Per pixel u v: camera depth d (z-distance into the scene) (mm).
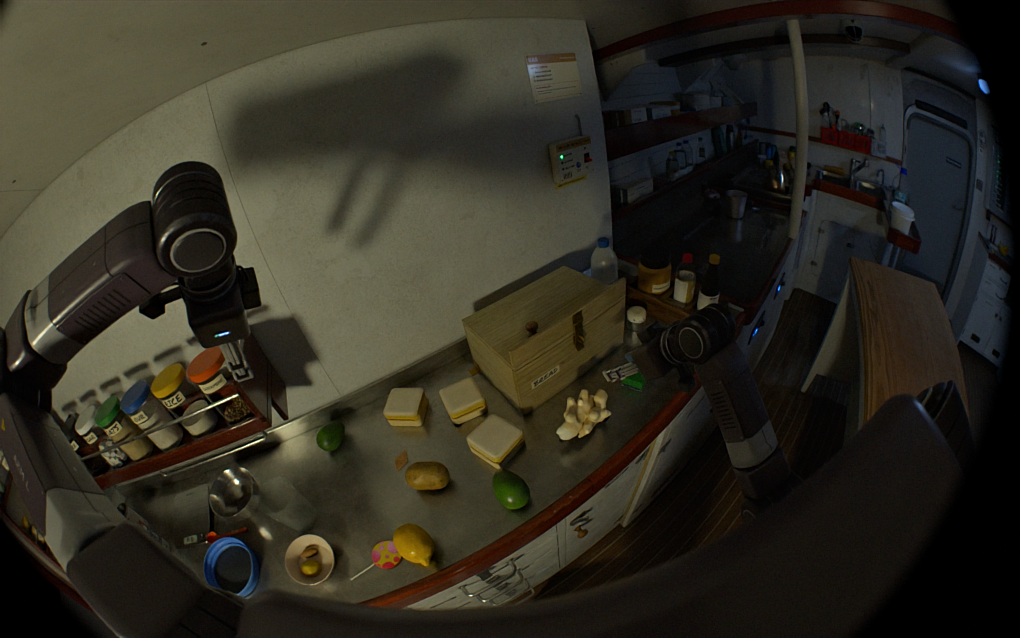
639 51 1286
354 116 690
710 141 2232
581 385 827
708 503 998
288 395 795
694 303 877
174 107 468
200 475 667
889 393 348
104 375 475
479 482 638
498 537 510
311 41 569
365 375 902
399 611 59
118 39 191
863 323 591
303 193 686
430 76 745
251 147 594
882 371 416
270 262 689
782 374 1404
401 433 802
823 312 1617
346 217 754
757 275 990
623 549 968
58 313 106
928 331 337
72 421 310
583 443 670
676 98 1957
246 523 541
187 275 195
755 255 1100
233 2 303
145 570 54
